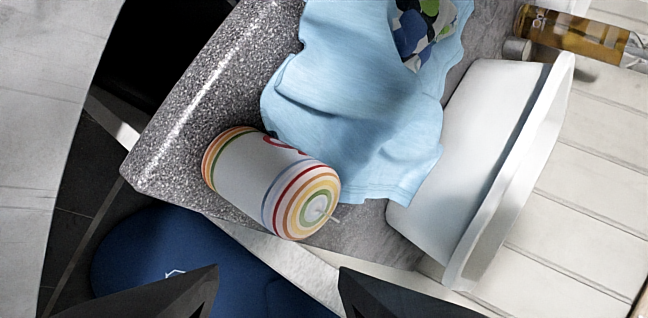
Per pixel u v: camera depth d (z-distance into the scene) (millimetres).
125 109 425
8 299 192
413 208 443
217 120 228
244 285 987
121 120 302
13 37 153
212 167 222
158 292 91
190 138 217
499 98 449
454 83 481
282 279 1043
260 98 241
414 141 392
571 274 597
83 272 1129
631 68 679
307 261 784
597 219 617
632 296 537
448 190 430
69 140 197
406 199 450
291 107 269
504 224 598
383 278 722
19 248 191
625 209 597
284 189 194
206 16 747
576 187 648
